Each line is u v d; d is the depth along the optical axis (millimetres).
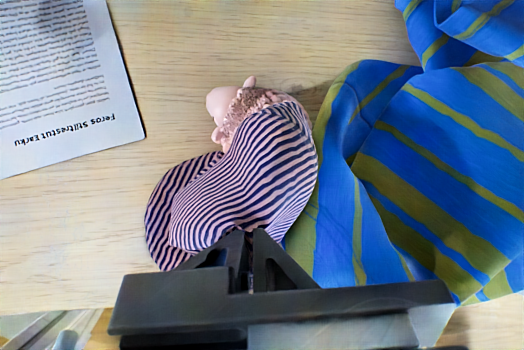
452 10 255
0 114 228
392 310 83
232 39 253
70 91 235
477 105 221
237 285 101
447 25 238
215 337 91
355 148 256
